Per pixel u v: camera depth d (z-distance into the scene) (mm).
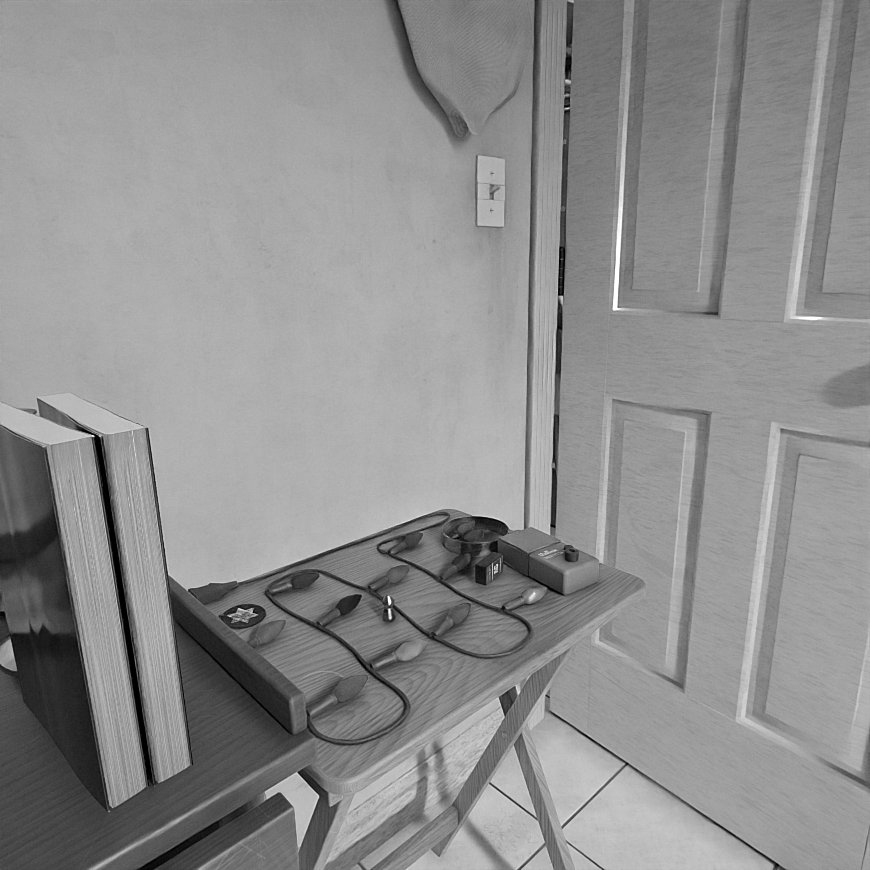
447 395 1126
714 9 971
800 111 902
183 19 731
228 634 471
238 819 369
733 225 1001
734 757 1160
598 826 1225
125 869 332
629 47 1093
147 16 705
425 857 1168
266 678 421
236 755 392
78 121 679
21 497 338
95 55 679
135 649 347
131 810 353
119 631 342
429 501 1142
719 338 1049
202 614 499
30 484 322
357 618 729
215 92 769
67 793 366
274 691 413
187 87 746
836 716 1009
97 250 712
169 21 721
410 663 645
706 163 1020
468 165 1065
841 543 959
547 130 1161
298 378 916
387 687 609
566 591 765
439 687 607
